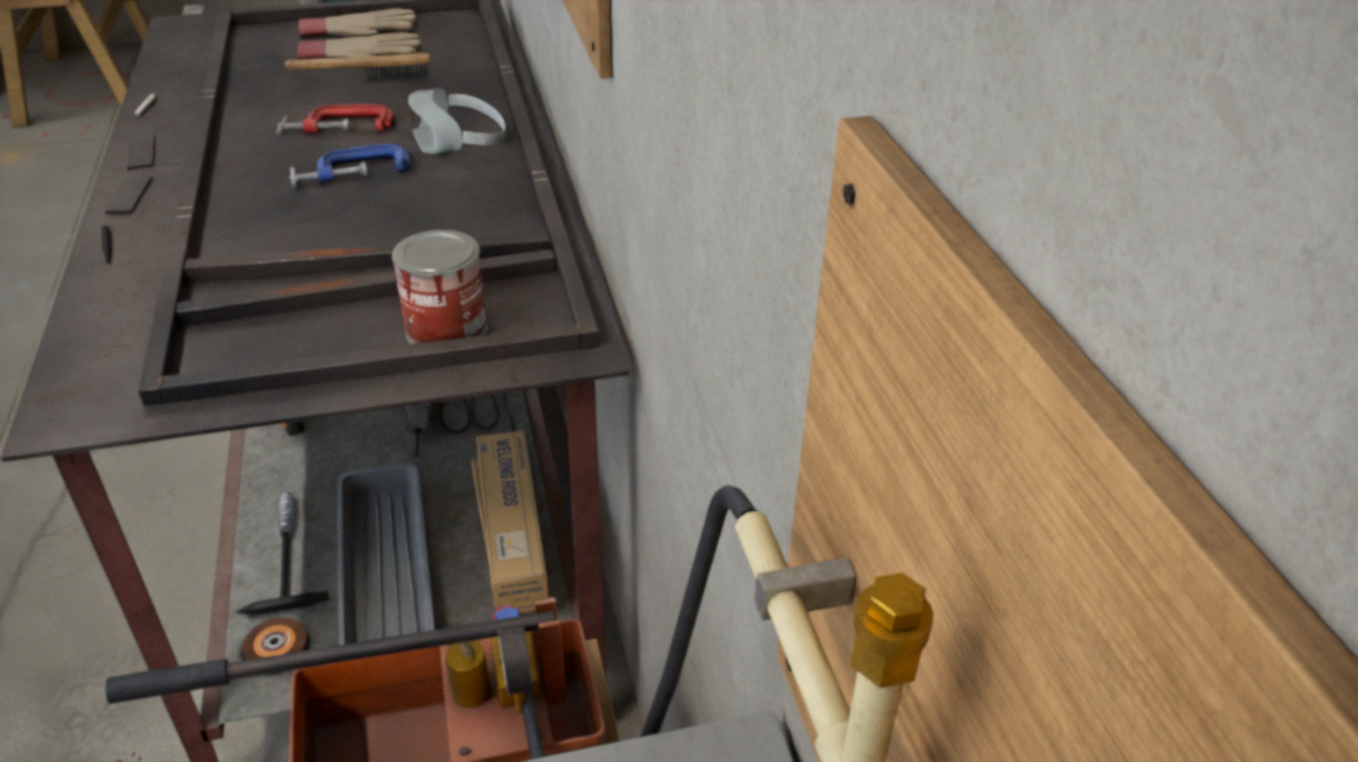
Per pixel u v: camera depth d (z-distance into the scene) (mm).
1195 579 351
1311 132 309
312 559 1948
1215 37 340
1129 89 384
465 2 2421
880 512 613
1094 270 420
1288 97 315
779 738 935
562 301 1535
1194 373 371
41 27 4207
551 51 1887
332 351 1437
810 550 750
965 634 526
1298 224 318
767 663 1001
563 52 1745
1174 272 374
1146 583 377
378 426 2232
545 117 2107
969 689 530
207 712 1703
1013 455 456
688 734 937
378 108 1979
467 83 2112
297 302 1502
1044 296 457
